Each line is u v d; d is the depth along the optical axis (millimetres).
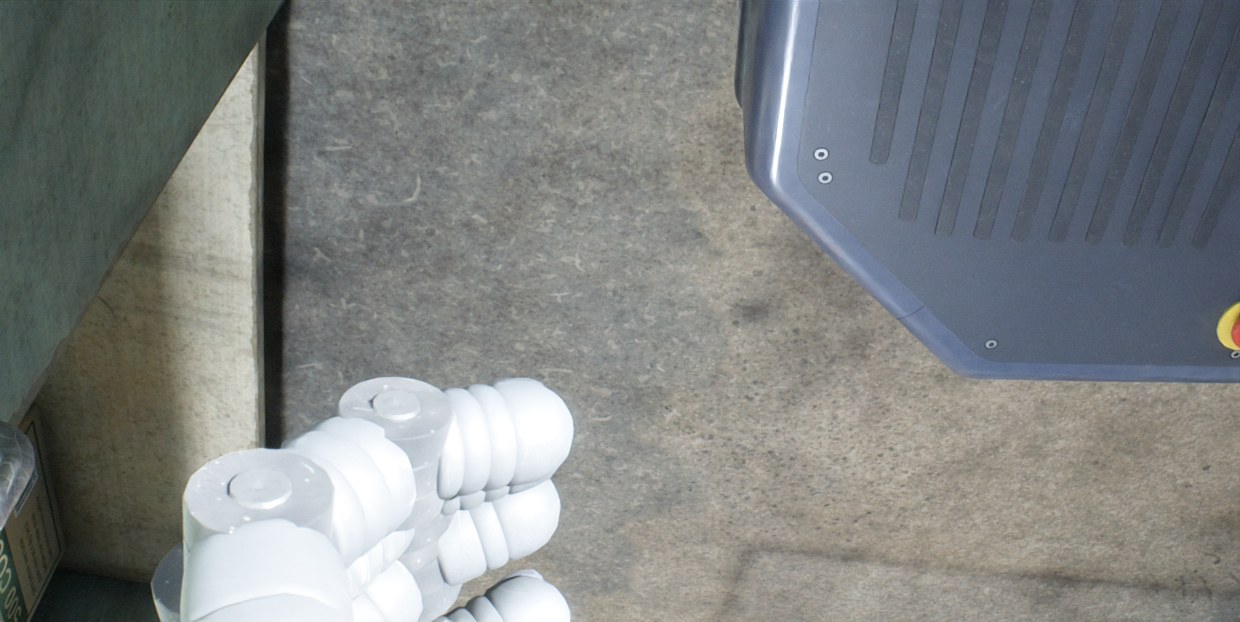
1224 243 643
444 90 830
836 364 1031
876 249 625
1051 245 633
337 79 816
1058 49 557
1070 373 699
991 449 1121
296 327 958
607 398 1036
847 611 1276
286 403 1013
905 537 1198
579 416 1048
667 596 1233
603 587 1215
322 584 94
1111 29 552
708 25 815
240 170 729
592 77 833
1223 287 664
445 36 803
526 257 930
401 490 114
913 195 602
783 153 583
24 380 377
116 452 884
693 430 1070
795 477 1123
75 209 398
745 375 1031
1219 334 685
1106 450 1137
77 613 950
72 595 961
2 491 299
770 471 1115
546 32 808
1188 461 1160
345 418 116
